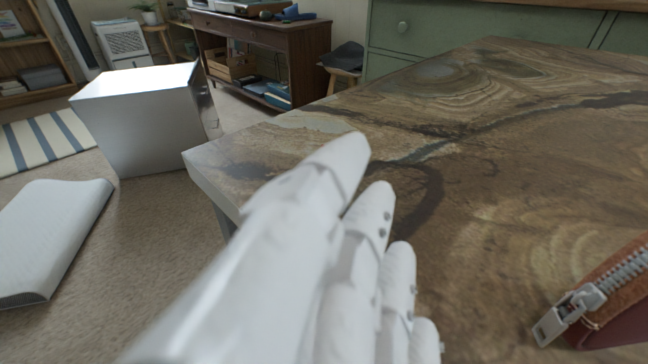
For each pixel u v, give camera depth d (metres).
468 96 0.392
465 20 0.840
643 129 0.313
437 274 0.168
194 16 2.104
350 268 0.053
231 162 0.264
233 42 2.303
